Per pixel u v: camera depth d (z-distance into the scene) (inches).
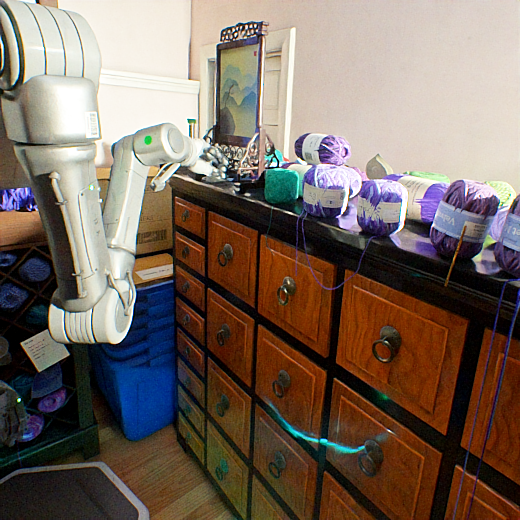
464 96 36.12
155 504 46.79
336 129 48.40
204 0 67.65
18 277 43.48
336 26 46.43
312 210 27.35
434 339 22.05
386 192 22.89
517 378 18.89
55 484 38.16
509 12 32.51
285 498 36.12
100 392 64.63
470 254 20.02
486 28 33.99
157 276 53.02
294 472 34.24
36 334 44.92
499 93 33.84
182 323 49.02
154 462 52.39
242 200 33.28
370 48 43.21
